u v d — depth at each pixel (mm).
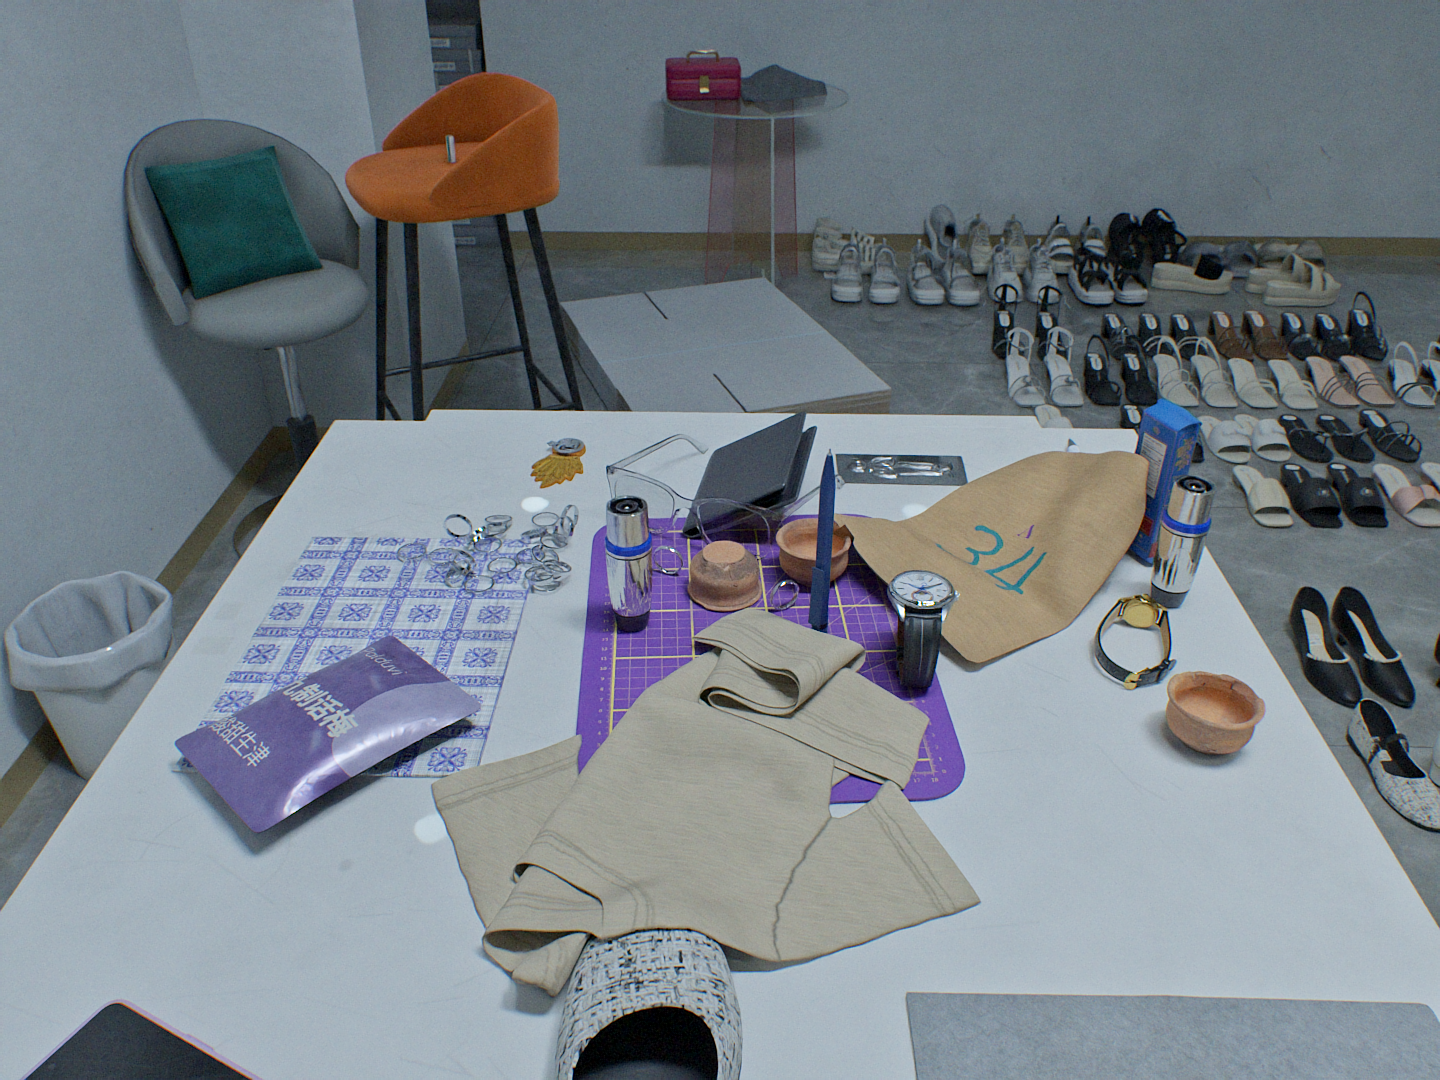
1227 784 643
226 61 2420
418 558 829
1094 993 530
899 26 3796
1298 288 3692
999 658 738
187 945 553
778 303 3469
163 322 2324
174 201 2174
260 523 2568
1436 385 3178
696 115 3962
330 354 2765
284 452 2894
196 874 590
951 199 4089
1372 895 577
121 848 605
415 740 647
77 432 2029
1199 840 608
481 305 3745
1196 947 551
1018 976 537
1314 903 573
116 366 2152
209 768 627
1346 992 530
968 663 734
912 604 680
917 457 964
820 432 1005
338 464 957
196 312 2176
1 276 1816
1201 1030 510
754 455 894
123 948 552
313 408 2842
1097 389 3176
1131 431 1006
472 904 573
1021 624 752
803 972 540
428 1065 500
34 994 530
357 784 644
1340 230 4108
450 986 533
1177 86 3869
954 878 583
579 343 3297
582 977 506
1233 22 3761
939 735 673
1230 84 3861
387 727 643
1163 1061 497
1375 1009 519
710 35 3826
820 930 556
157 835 612
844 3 3764
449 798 631
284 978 537
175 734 679
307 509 896
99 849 604
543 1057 503
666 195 4109
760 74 3636
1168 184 4040
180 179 2175
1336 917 566
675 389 2957
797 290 3857
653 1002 476
